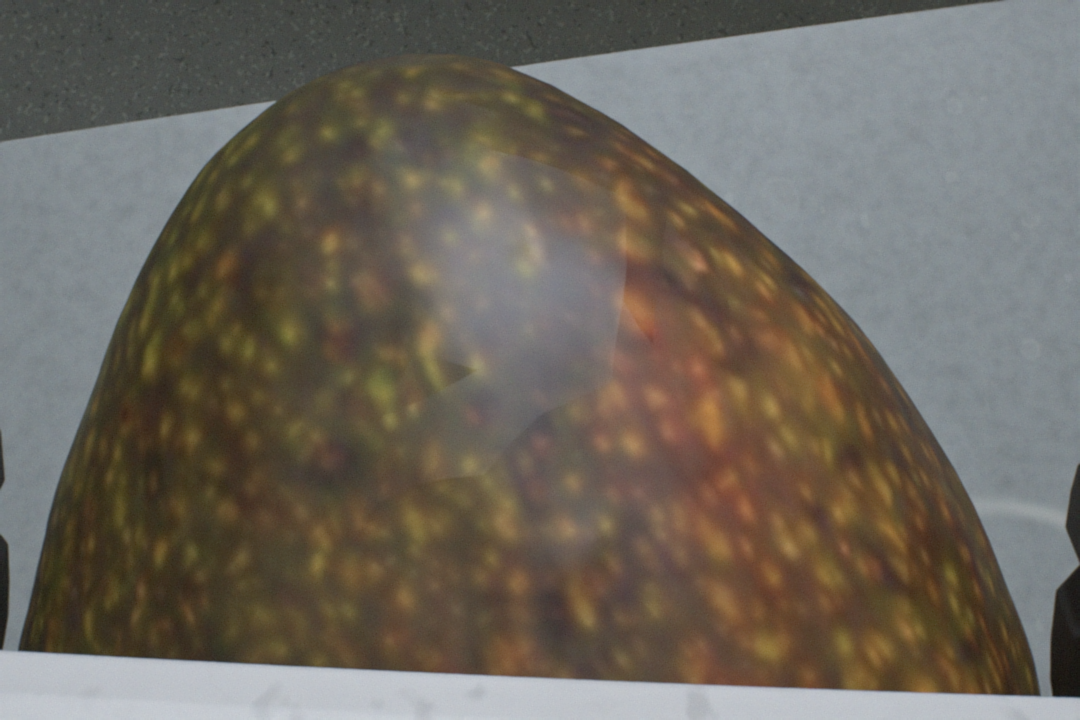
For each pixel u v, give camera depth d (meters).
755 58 0.301
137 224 0.294
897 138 0.299
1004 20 0.303
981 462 0.289
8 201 0.294
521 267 0.139
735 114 0.299
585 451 0.134
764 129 0.299
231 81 1.212
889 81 0.301
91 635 0.142
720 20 1.226
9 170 0.295
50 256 0.293
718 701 0.102
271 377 0.138
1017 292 0.294
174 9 1.221
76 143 0.296
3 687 0.099
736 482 0.136
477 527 0.133
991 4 0.304
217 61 1.214
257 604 0.134
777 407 0.140
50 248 0.293
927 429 0.154
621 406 0.135
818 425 0.141
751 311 0.142
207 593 0.136
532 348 0.137
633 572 0.133
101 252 0.293
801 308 0.146
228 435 0.138
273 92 1.211
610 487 0.134
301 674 0.103
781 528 0.136
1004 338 0.293
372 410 0.136
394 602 0.133
